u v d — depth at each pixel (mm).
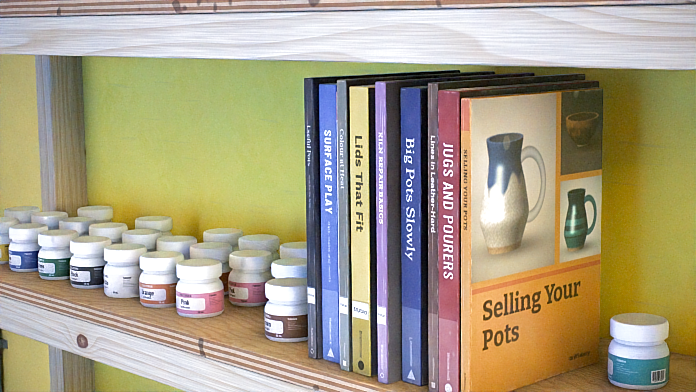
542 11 858
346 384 1040
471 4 900
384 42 970
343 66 1375
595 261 1061
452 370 973
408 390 1003
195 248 1351
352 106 1022
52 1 1307
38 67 1739
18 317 1435
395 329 1019
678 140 1084
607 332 1159
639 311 1131
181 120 1600
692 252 1085
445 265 966
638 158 1115
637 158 1116
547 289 1018
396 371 1025
